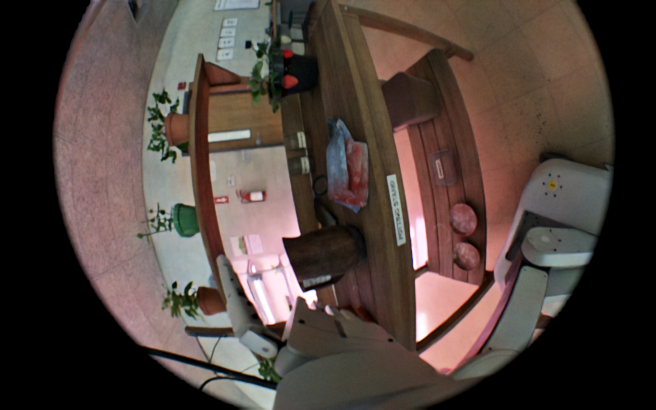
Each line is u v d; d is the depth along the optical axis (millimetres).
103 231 693
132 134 1614
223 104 2625
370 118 414
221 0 2821
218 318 1660
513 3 449
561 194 243
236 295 91
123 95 1342
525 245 254
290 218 2526
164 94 476
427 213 909
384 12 1370
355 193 384
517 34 504
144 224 1566
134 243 1188
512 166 657
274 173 2595
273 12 2398
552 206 268
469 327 670
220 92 2595
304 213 744
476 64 781
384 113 433
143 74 1805
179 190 2017
